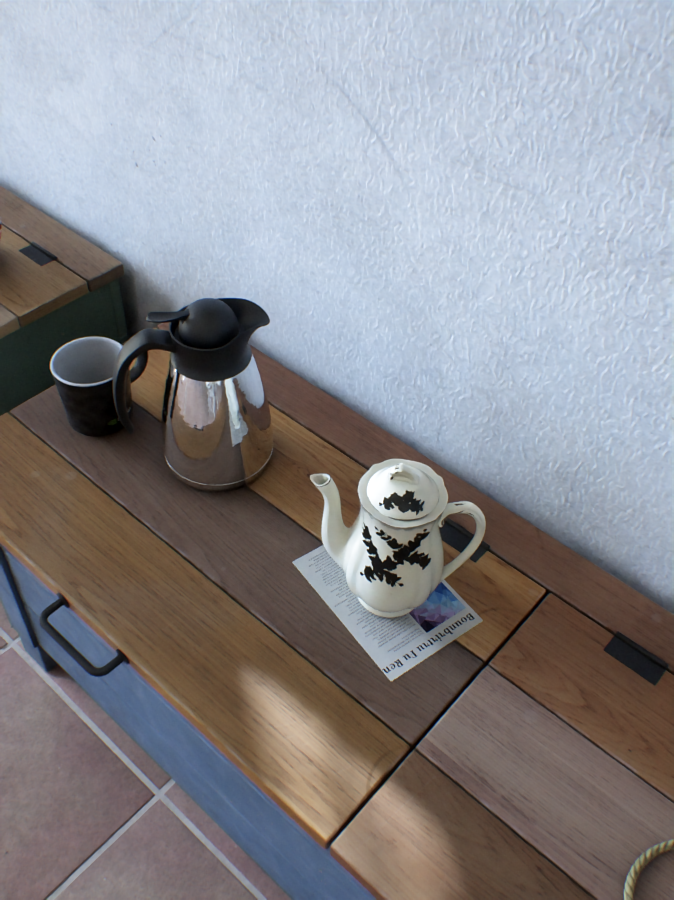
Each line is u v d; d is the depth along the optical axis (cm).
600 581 96.8
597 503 97.0
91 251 136.8
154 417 112.0
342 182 97.3
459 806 78.7
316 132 96.0
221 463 99.5
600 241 79.1
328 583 95.0
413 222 93.3
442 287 95.5
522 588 95.7
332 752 81.7
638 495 92.2
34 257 135.0
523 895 73.7
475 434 104.7
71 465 105.4
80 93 123.1
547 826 77.8
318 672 87.4
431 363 103.3
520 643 90.8
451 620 92.4
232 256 119.1
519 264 86.7
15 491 102.1
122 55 112.0
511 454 102.2
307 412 113.6
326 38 88.1
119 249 139.0
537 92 75.5
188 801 123.5
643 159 72.3
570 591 95.7
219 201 114.5
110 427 108.2
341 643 89.9
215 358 91.3
